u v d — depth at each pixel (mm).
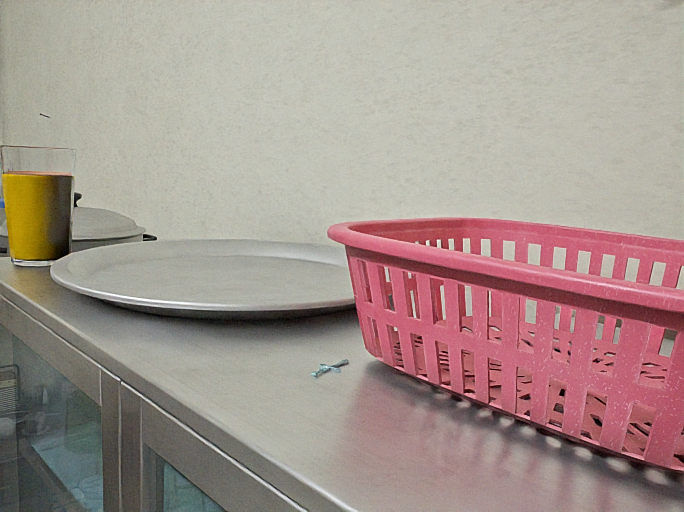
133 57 1392
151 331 513
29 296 609
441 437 342
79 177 1693
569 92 646
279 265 827
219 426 346
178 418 383
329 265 846
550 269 309
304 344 499
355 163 891
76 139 1688
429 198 795
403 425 355
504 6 694
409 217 823
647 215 598
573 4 636
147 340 489
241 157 1105
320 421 355
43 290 637
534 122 678
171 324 537
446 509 271
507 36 695
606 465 320
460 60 744
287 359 460
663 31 575
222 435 344
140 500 441
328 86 920
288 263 846
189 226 1263
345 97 895
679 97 569
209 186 1193
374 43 845
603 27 615
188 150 1242
